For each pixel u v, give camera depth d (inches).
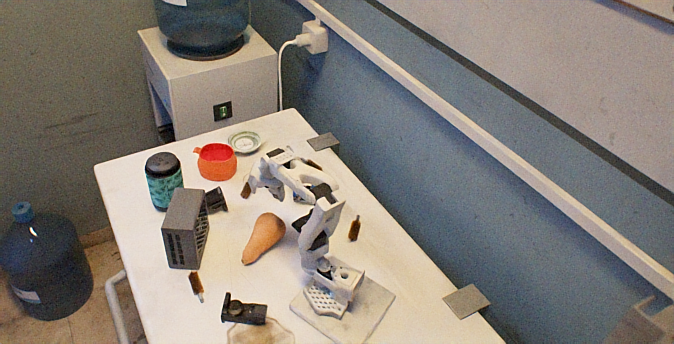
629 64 26.44
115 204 45.95
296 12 59.16
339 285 35.48
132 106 72.43
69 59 64.31
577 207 31.30
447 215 44.22
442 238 45.89
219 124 60.01
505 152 35.29
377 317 36.54
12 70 61.89
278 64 54.76
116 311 38.37
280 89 56.91
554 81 30.83
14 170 69.95
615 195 29.32
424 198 46.57
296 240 42.77
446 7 37.19
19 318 74.60
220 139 53.23
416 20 40.54
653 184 27.11
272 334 36.21
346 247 42.24
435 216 45.86
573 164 31.30
